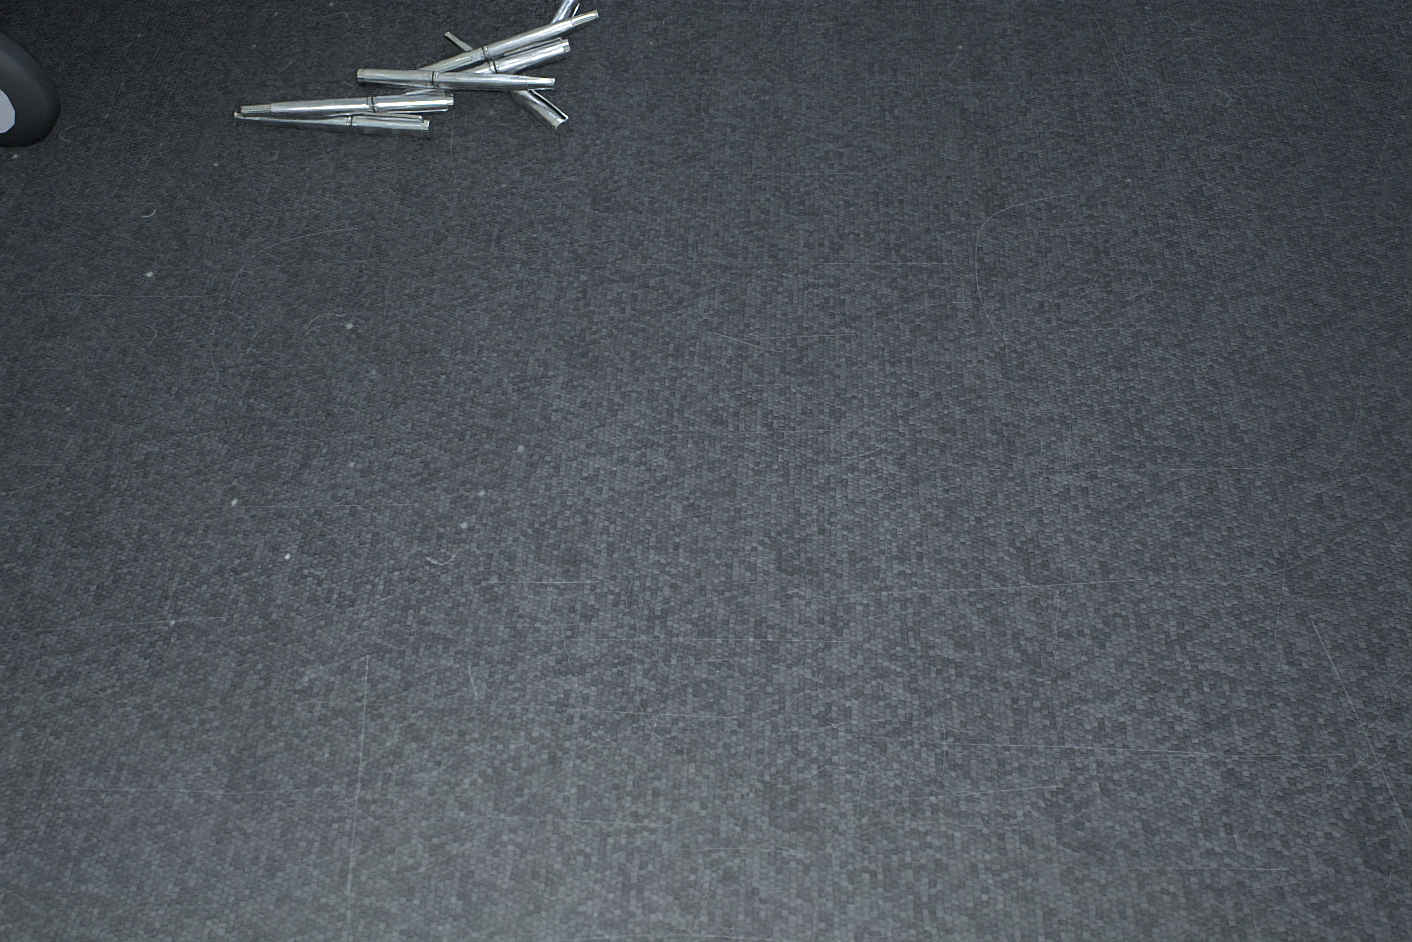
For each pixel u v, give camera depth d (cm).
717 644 51.8
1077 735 48.8
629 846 47.0
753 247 65.6
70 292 65.6
